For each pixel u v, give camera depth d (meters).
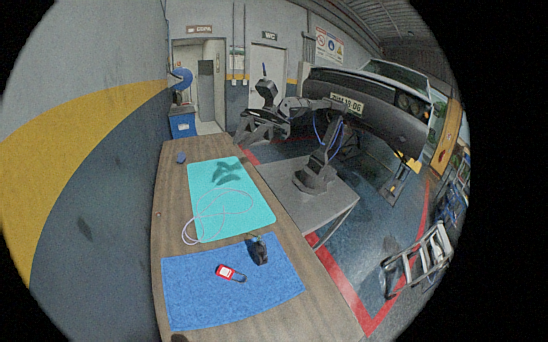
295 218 0.549
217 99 3.522
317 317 0.203
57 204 0.100
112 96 0.312
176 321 0.213
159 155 0.938
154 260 0.369
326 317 0.193
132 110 0.488
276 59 2.659
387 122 0.677
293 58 2.624
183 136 1.659
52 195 0.093
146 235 0.432
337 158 2.561
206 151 0.951
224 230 0.486
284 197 0.651
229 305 0.271
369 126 0.850
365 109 0.839
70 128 0.147
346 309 0.189
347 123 1.378
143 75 0.624
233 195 0.629
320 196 0.641
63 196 0.118
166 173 0.756
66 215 0.115
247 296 0.293
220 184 0.687
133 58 0.445
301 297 0.271
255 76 2.783
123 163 0.381
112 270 0.179
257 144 0.348
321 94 1.291
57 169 0.112
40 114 0.068
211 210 0.560
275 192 0.680
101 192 0.238
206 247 0.431
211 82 3.603
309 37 2.295
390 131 0.673
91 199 0.195
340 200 0.606
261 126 0.334
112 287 0.150
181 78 1.731
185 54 4.399
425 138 0.385
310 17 1.980
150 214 0.538
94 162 0.227
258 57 2.551
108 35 0.205
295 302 0.262
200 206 0.575
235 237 0.465
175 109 1.691
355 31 2.287
